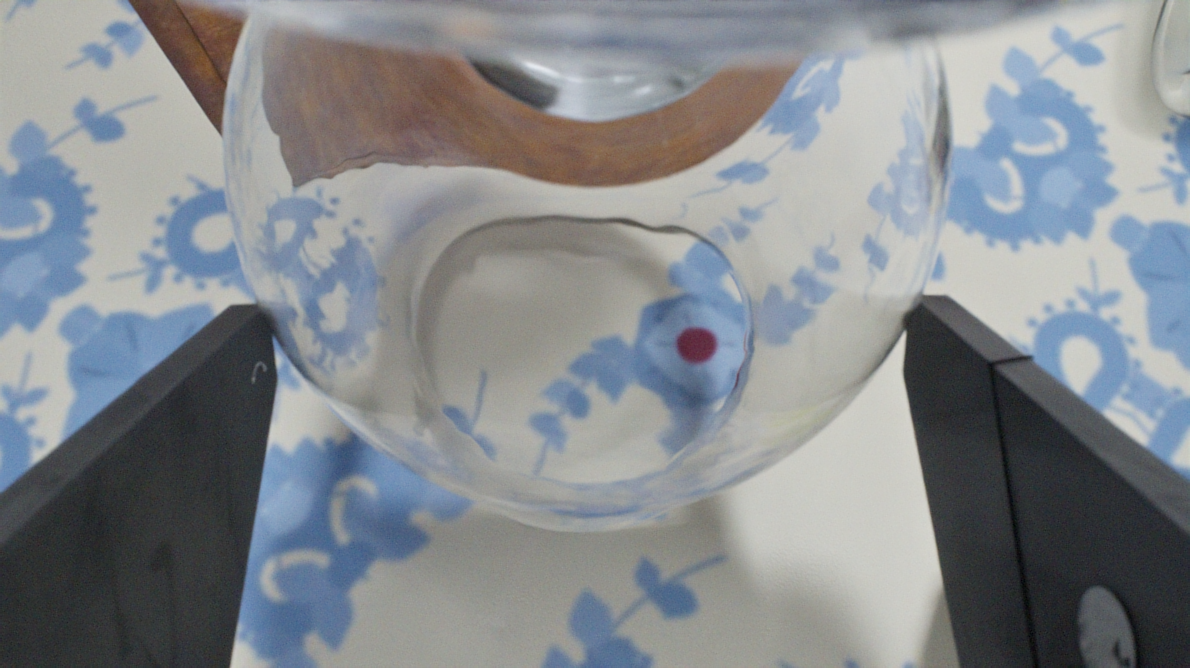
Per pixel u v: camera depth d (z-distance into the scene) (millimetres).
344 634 228
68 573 70
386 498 238
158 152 266
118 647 77
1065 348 255
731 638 230
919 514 240
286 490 238
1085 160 273
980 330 101
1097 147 274
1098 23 288
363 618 229
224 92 222
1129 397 251
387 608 230
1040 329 256
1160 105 279
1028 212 267
